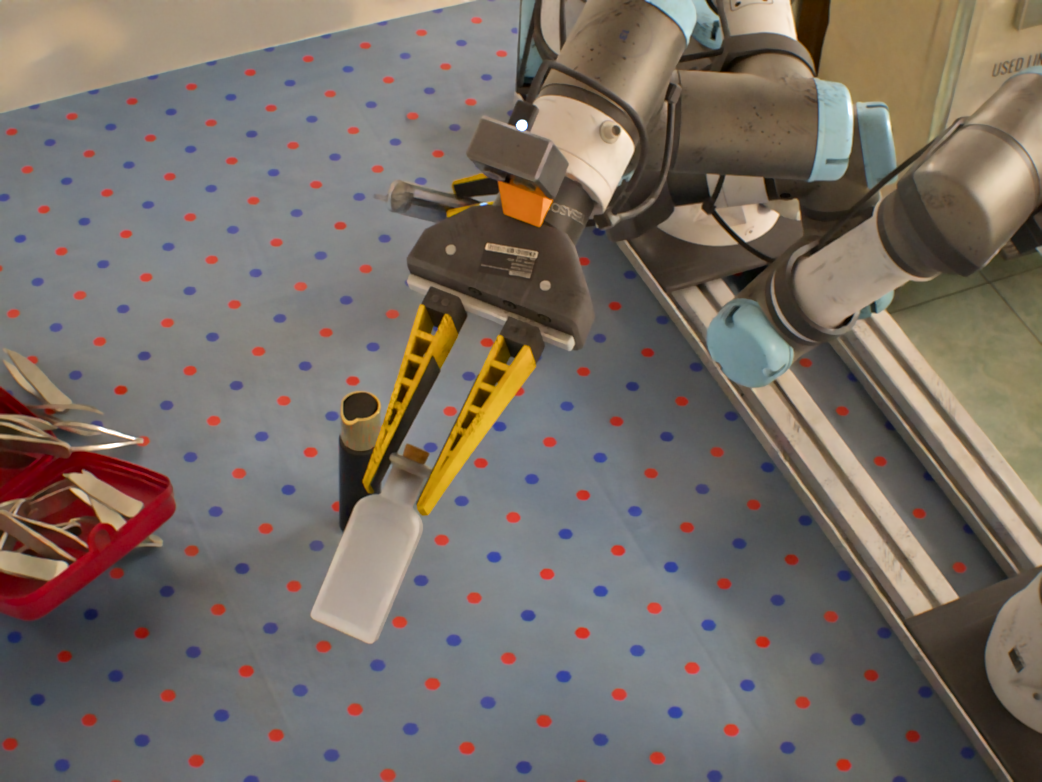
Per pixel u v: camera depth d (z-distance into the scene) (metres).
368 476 1.070
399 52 1.937
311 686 1.409
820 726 1.407
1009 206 1.247
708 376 1.649
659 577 1.497
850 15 2.775
